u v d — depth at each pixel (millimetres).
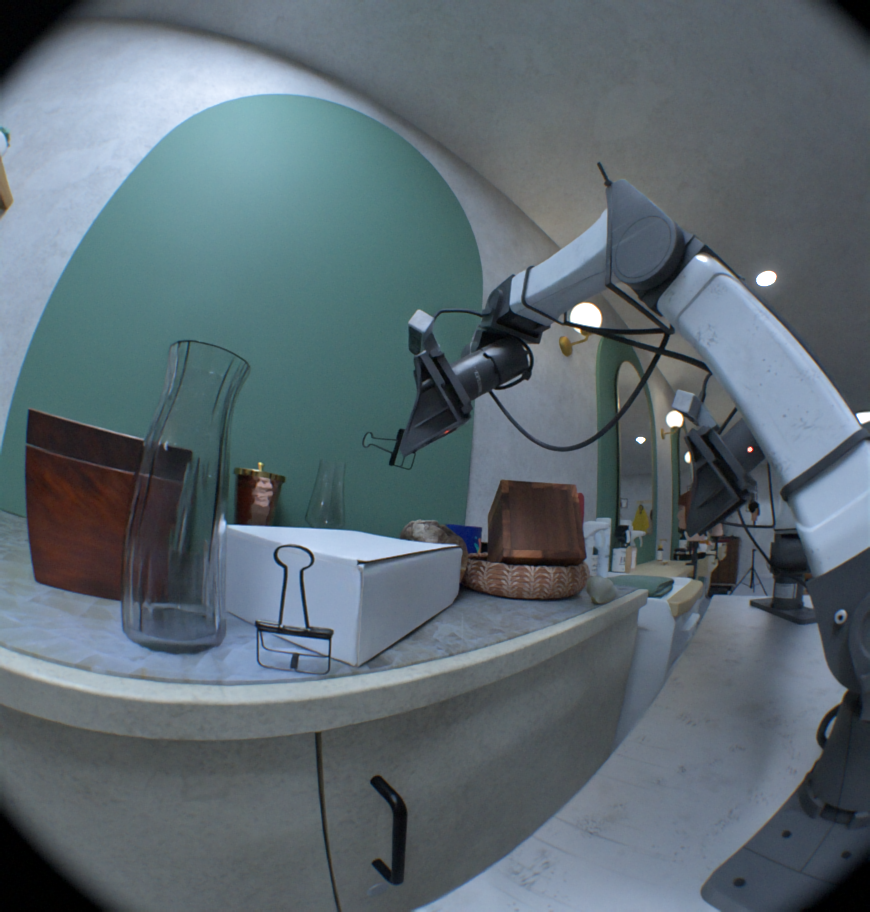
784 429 119
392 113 796
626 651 490
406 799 184
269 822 112
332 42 502
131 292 357
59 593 125
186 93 350
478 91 715
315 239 599
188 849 63
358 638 200
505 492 522
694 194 920
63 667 69
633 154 844
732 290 147
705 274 160
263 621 173
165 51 248
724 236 1063
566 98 692
